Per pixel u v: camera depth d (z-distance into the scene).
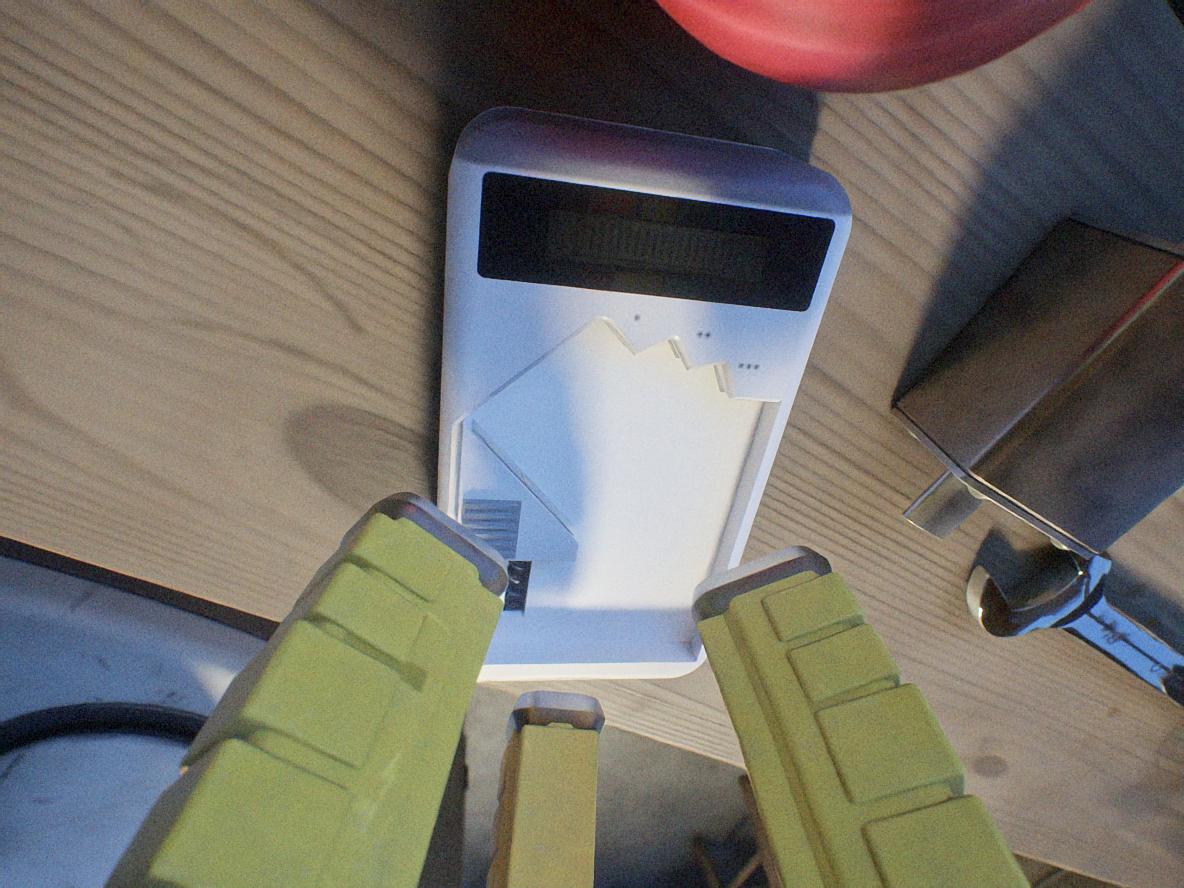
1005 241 0.131
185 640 0.296
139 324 0.114
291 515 0.139
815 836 0.075
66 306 0.111
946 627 0.192
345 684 0.070
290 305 0.116
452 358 0.103
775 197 0.096
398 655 0.077
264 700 0.064
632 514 0.131
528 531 0.123
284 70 0.098
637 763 1.685
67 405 0.120
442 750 0.076
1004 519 0.172
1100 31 0.113
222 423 0.126
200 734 0.071
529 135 0.088
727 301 0.103
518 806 0.112
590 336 0.110
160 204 0.105
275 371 0.122
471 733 1.525
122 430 0.124
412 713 0.074
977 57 0.064
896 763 0.077
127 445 0.125
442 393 0.107
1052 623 0.186
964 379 0.133
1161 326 0.111
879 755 0.078
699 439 0.124
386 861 0.065
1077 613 0.185
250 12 0.094
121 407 0.121
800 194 0.096
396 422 0.131
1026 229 0.130
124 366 0.118
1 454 0.123
